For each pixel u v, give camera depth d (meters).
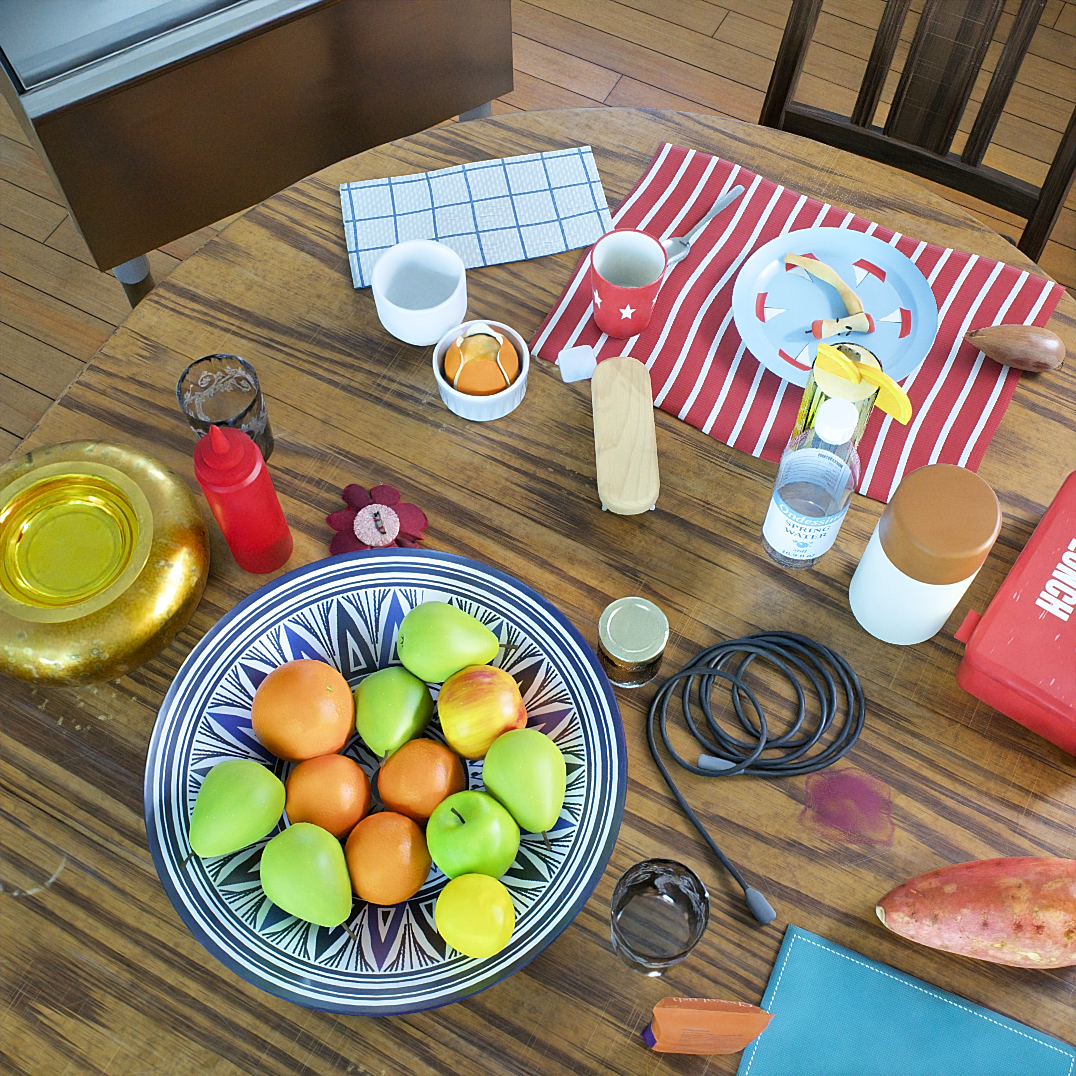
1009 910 0.997
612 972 1.053
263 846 1.071
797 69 1.682
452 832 1.012
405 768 1.051
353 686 1.145
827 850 1.096
